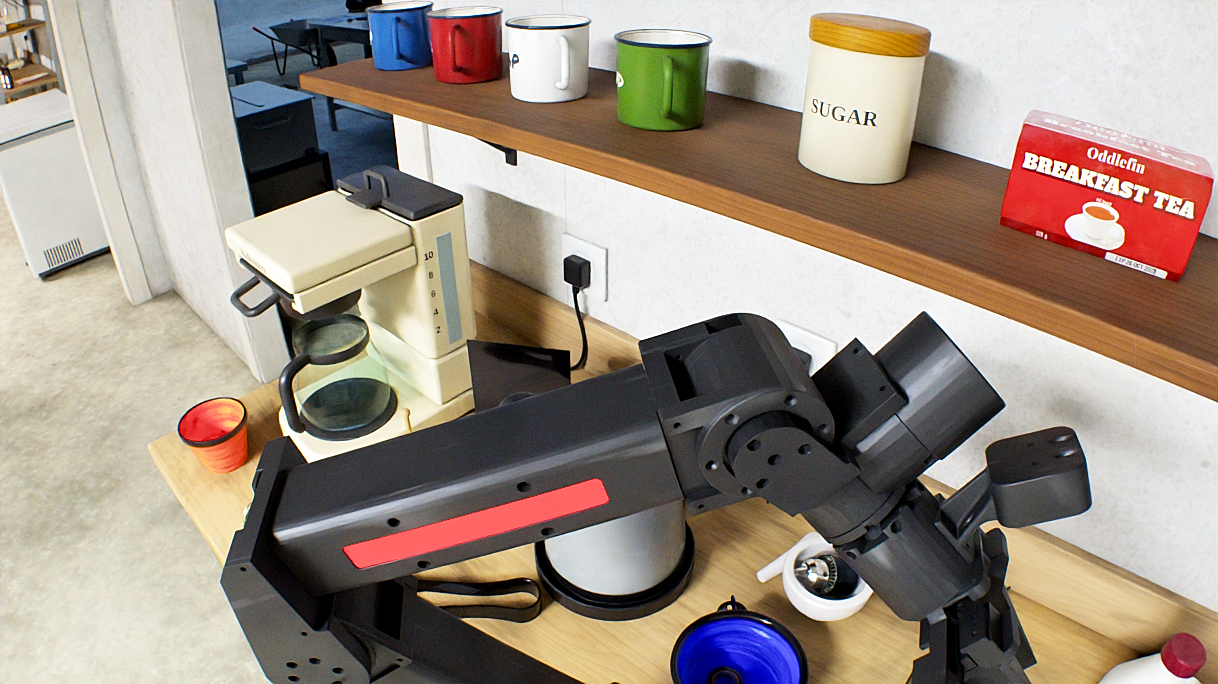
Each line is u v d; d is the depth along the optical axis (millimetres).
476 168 1122
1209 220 487
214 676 1503
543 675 437
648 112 625
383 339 997
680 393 323
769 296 841
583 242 1010
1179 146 484
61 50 2359
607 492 302
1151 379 569
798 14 672
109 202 2749
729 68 751
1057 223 449
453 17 748
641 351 325
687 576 750
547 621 721
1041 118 454
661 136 624
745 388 285
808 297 805
